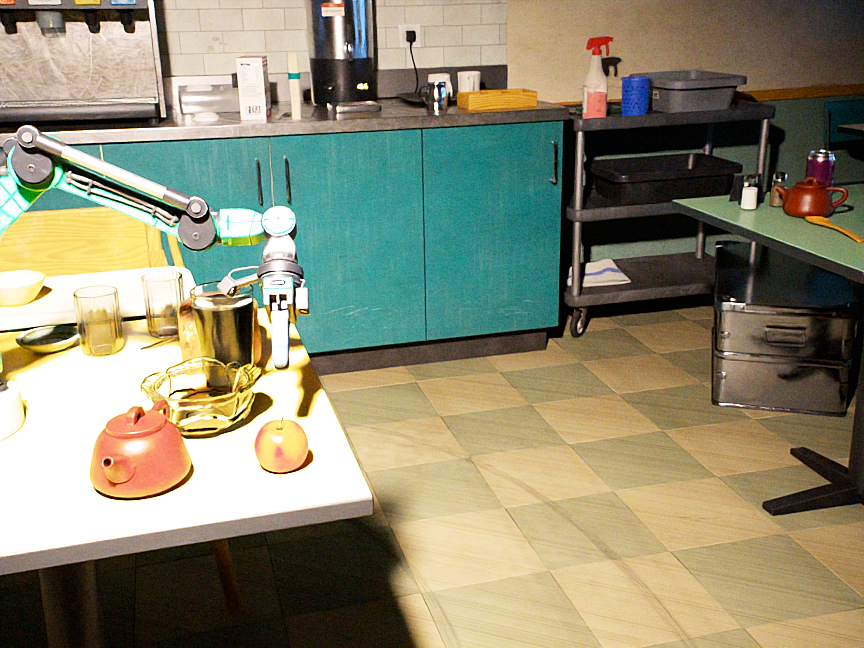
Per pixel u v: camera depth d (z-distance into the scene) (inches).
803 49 167.06
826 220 91.82
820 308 118.69
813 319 119.61
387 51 148.86
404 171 129.86
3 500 44.83
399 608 86.05
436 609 85.79
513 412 124.99
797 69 167.86
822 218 92.63
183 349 58.83
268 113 128.01
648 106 153.22
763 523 98.67
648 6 157.82
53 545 41.16
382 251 132.30
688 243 171.88
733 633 82.30
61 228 86.38
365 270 132.46
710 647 80.61
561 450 114.52
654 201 149.95
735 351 123.20
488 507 102.25
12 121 118.30
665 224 169.63
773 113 147.30
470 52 152.18
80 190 48.18
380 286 133.68
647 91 144.12
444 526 98.82
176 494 44.86
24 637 83.95
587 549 94.42
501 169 133.29
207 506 43.74
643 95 143.81
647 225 168.79
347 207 129.28
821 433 117.95
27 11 122.53
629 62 159.73
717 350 124.00
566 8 154.44
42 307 71.70
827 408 122.42
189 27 140.80
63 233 86.55
